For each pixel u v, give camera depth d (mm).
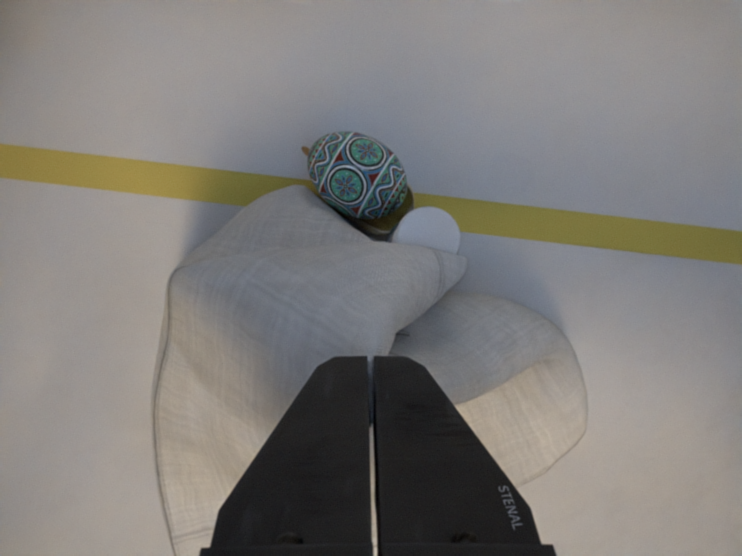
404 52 385
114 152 371
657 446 355
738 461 355
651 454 354
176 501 323
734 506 351
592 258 370
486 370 267
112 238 364
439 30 388
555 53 388
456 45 387
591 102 384
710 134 383
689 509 350
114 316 357
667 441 356
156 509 343
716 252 372
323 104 379
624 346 363
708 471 354
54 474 344
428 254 264
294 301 226
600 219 373
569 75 386
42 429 347
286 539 126
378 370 185
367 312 206
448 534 135
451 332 283
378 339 198
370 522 137
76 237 363
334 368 185
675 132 383
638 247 371
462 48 387
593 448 354
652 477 352
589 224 373
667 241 372
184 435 304
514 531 136
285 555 123
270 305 233
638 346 363
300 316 221
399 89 382
